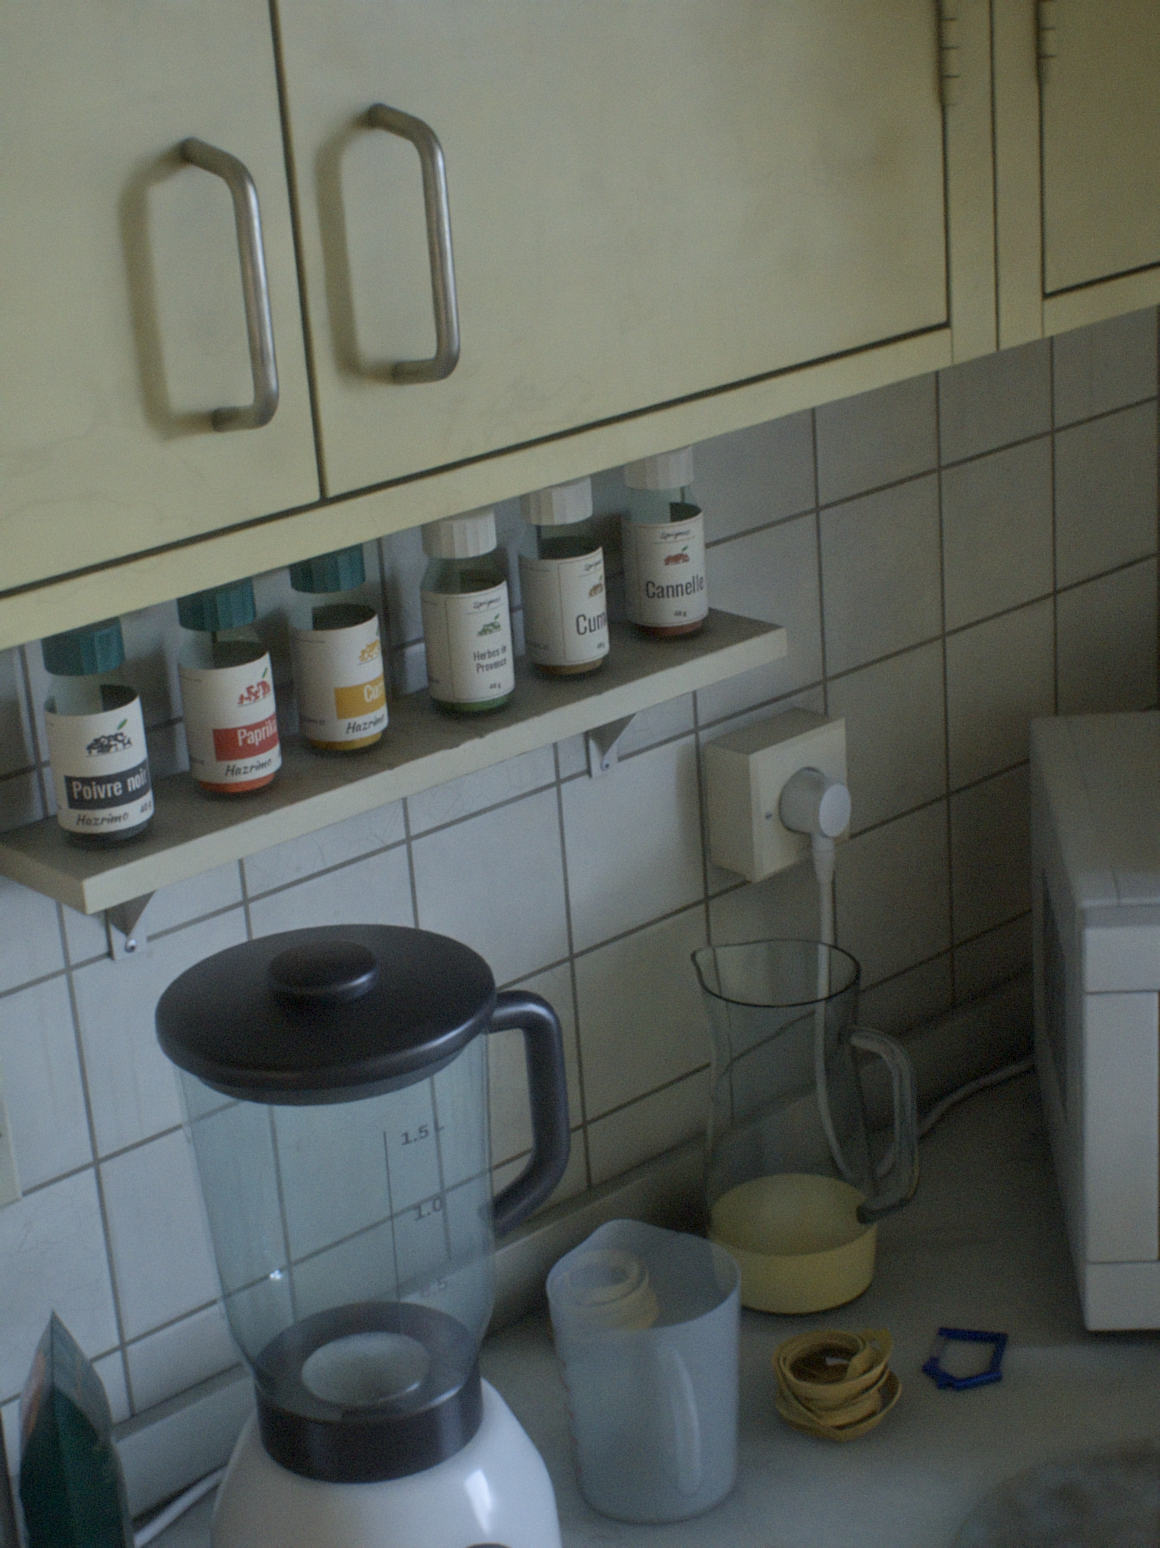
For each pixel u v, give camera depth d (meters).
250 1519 1.309
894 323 1.272
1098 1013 1.547
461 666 1.495
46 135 0.975
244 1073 1.202
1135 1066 1.556
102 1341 1.515
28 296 0.984
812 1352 1.602
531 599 1.542
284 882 1.528
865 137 1.235
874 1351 1.590
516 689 1.548
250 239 0.998
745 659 1.600
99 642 1.340
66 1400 1.348
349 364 1.080
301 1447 1.295
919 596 1.816
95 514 1.021
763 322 1.219
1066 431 1.876
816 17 1.200
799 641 1.752
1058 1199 1.784
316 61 1.040
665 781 1.702
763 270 1.212
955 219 1.284
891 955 1.876
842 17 1.210
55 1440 1.344
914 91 1.248
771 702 1.747
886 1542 1.473
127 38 0.987
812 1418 1.556
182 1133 1.520
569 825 1.658
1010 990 1.948
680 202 1.172
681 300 1.185
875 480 1.765
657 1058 1.750
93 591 1.027
